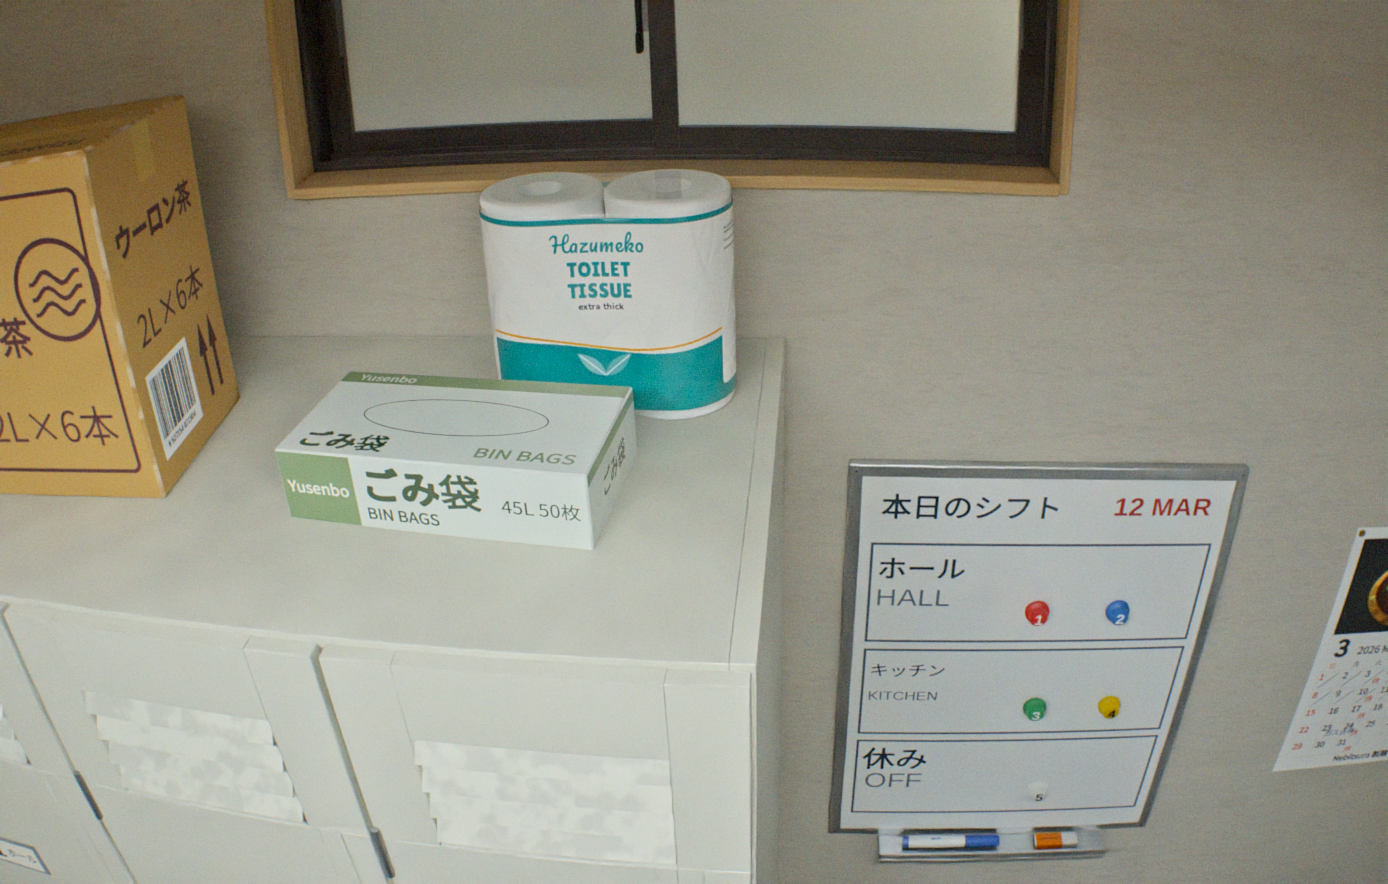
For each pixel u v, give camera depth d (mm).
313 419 878
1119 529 1200
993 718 1347
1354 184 997
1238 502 1170
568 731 726
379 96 1155
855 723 1368
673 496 886
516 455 819
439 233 1127
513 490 810
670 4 1046
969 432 1177
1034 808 1421
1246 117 983
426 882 831
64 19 1038
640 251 919
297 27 1076
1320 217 1019
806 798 1462
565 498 804
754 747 741
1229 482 1158
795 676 1358
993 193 1037
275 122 1082
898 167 1073
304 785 790
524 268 932
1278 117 978
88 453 874
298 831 821
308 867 844
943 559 1239
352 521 855
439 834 795
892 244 1088
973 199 1058
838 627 1315
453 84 1143
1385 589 1223
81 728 801
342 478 836
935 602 1268
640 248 918
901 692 1337
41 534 844
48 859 920
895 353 1143
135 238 839
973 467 1181
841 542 1258
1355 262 1036
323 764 774
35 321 814
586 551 822
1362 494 1164
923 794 1421
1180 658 1280
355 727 749
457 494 821
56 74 1069
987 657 1301
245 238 1148
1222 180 1017
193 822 838
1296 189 1010
